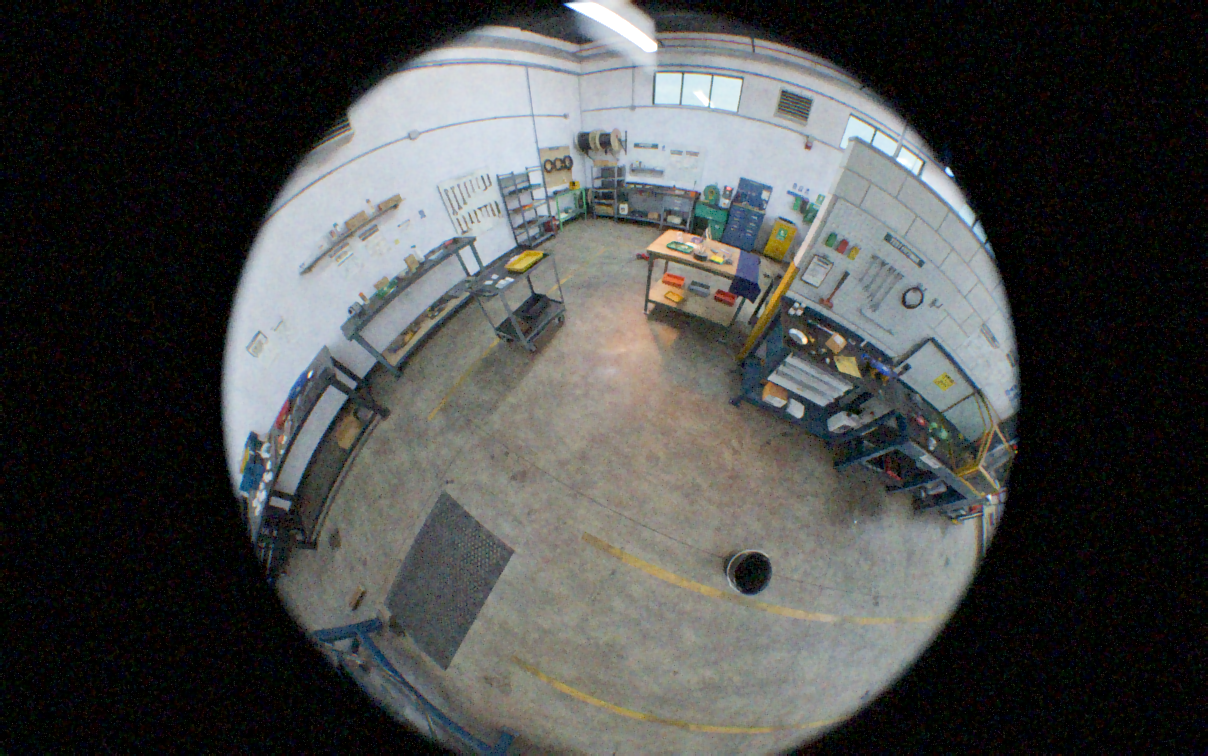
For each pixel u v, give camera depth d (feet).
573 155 11.250
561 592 3.974
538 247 12.517
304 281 2.865
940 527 3.121
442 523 4.568
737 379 7.012
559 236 13.434
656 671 2.905
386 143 2.650
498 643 3.099
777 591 3.722
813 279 3.859
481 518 4.762
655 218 13.440
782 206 9.752
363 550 3.628
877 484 4.794
